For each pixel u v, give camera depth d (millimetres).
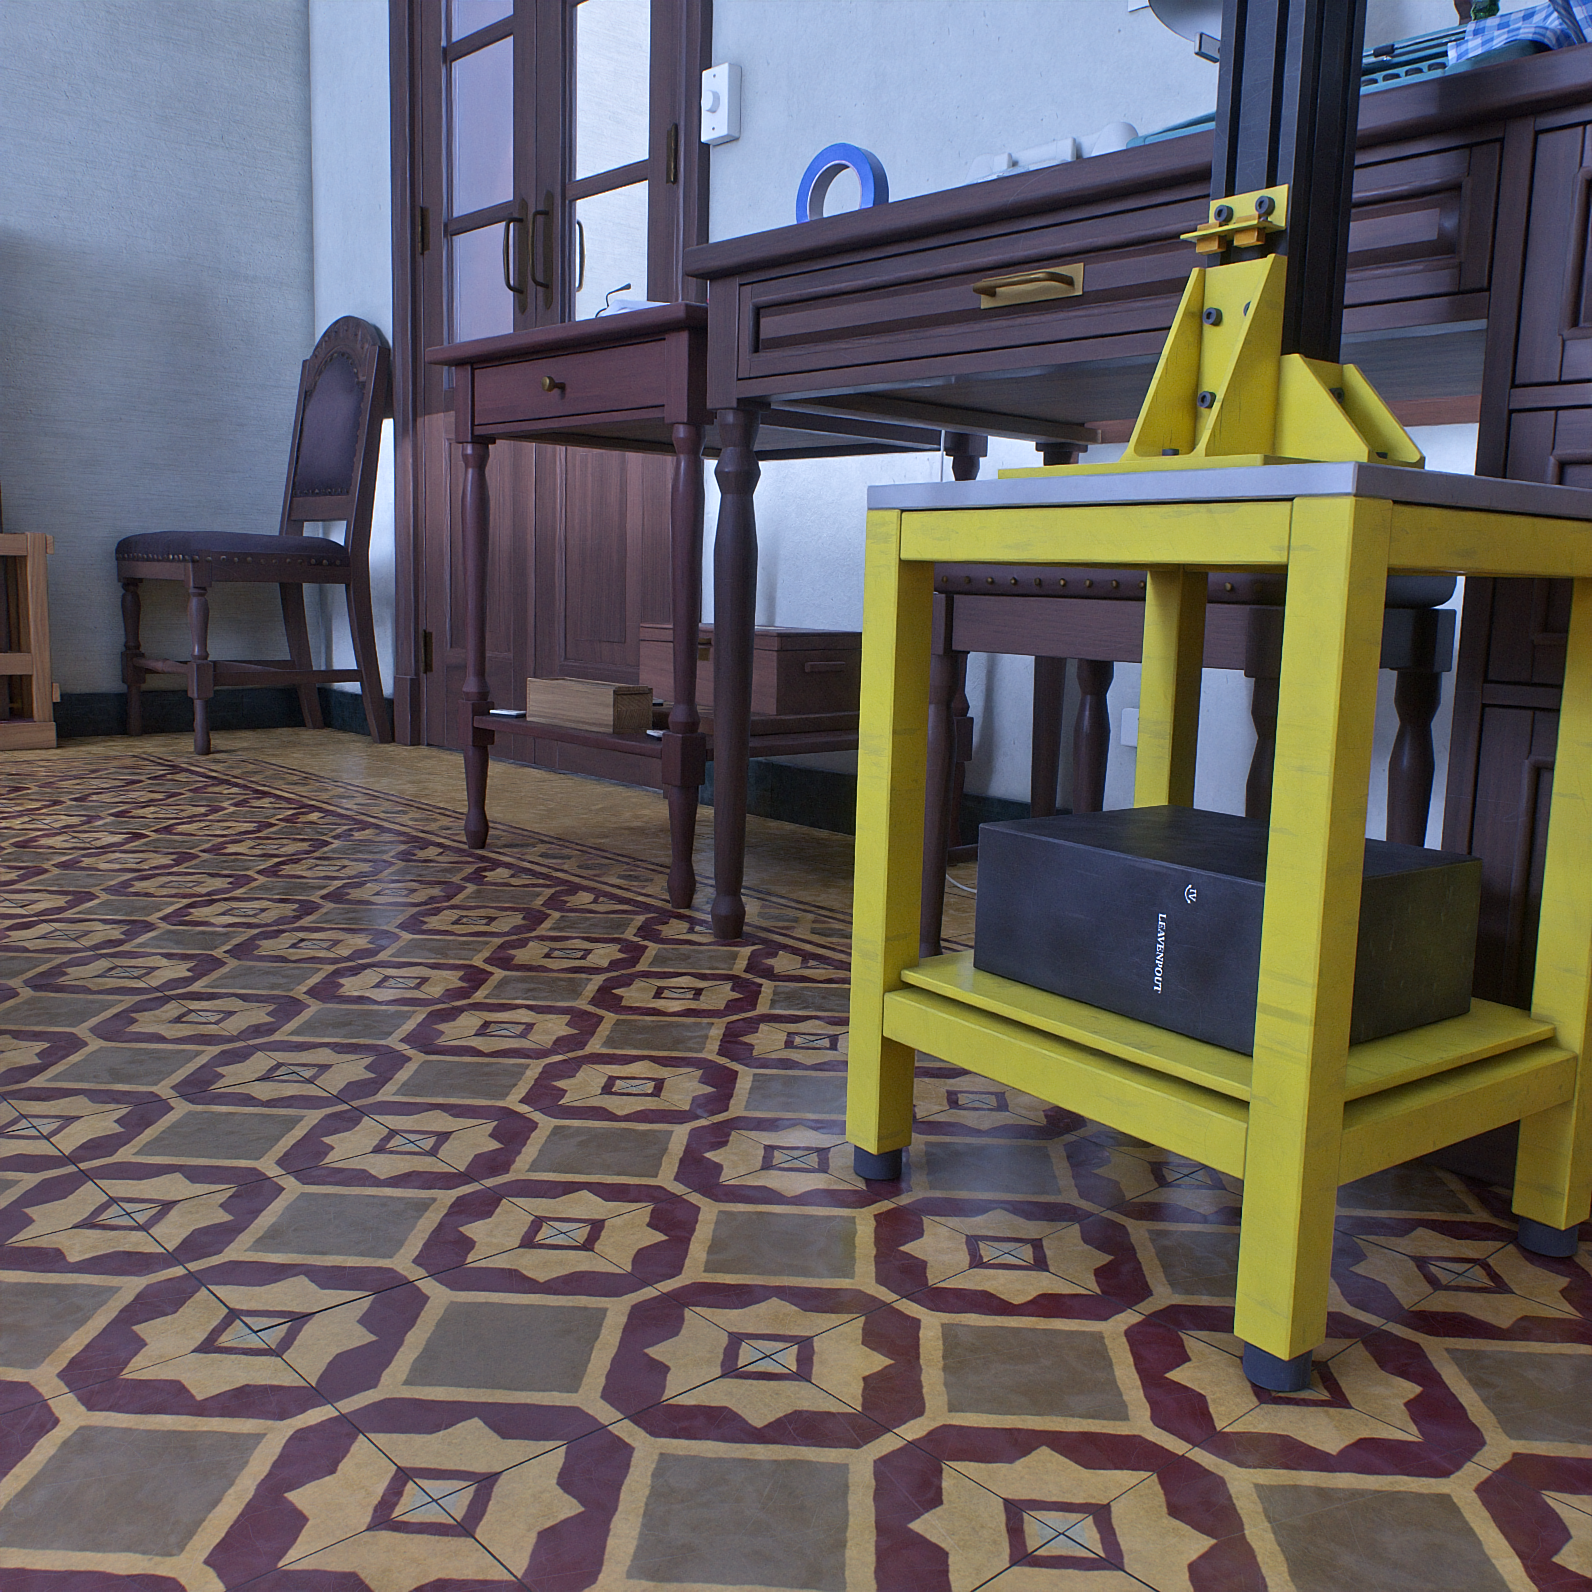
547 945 1668
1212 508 776
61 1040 1293
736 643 1665
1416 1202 1032
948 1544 650
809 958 1646
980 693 2239
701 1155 1077
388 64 3390
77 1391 750
